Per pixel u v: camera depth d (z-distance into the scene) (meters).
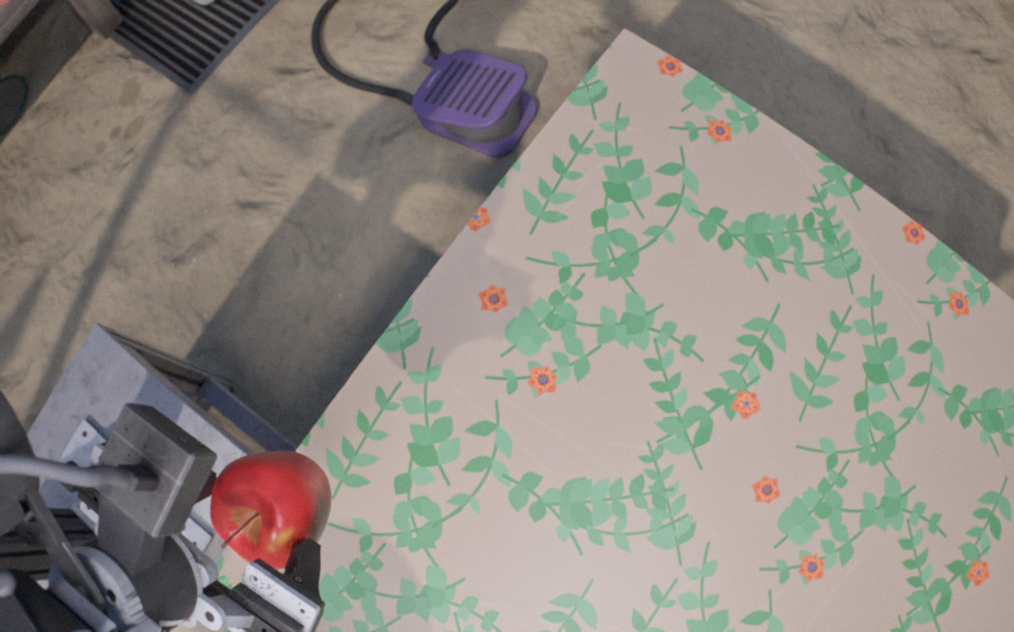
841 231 0.669
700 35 1.544
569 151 0.697
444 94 1.459
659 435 0.637
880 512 0.610
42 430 0.929
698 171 0.688
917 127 1.480
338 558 0.625
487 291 0.671
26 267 1.499
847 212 0.673
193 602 0.329
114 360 0.947
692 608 0.602
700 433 0.635
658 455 0.633
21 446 0.245
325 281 1.453
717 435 0.634
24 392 1.433
